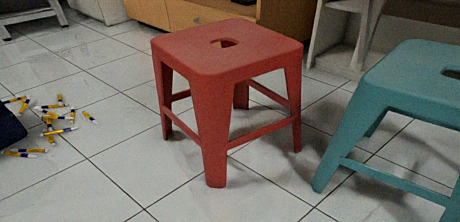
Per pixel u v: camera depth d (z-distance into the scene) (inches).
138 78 57.30
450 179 36.60
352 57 50.50
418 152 40.16
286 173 37.93
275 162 39.42
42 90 54.91
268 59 28.24
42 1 78.30
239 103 47.95
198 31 33.64
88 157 41.22
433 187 35.73
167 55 29.77
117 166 39.75
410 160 39.10
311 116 46.72
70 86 55.72
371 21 42.65
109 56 64.82
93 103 51.23
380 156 39.78
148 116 47.95
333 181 36.77
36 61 63.90
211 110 28.71
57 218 33.94
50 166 40.15
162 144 42.75
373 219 32.66
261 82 54.91
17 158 41.52
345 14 55.34
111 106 50.39
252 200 34.94
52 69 60.98
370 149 40.82
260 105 49.36
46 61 63.78
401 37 52.75
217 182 35.66
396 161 39.02
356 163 29.58
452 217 26.99
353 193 35.34
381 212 33.30
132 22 79.91
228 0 58.19
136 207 34.70
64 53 66.53
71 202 35.54
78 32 75.57
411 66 26.21
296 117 35.94
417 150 40.45
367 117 26.11
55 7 74.22
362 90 25.11
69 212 34.49
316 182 34.85
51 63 63.02
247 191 35.95
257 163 39.37
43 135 43.93
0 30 70.40
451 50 28.19
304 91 52.18
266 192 35.76
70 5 83.19
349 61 54.47
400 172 37.60
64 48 68.53
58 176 38.74
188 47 30.57
